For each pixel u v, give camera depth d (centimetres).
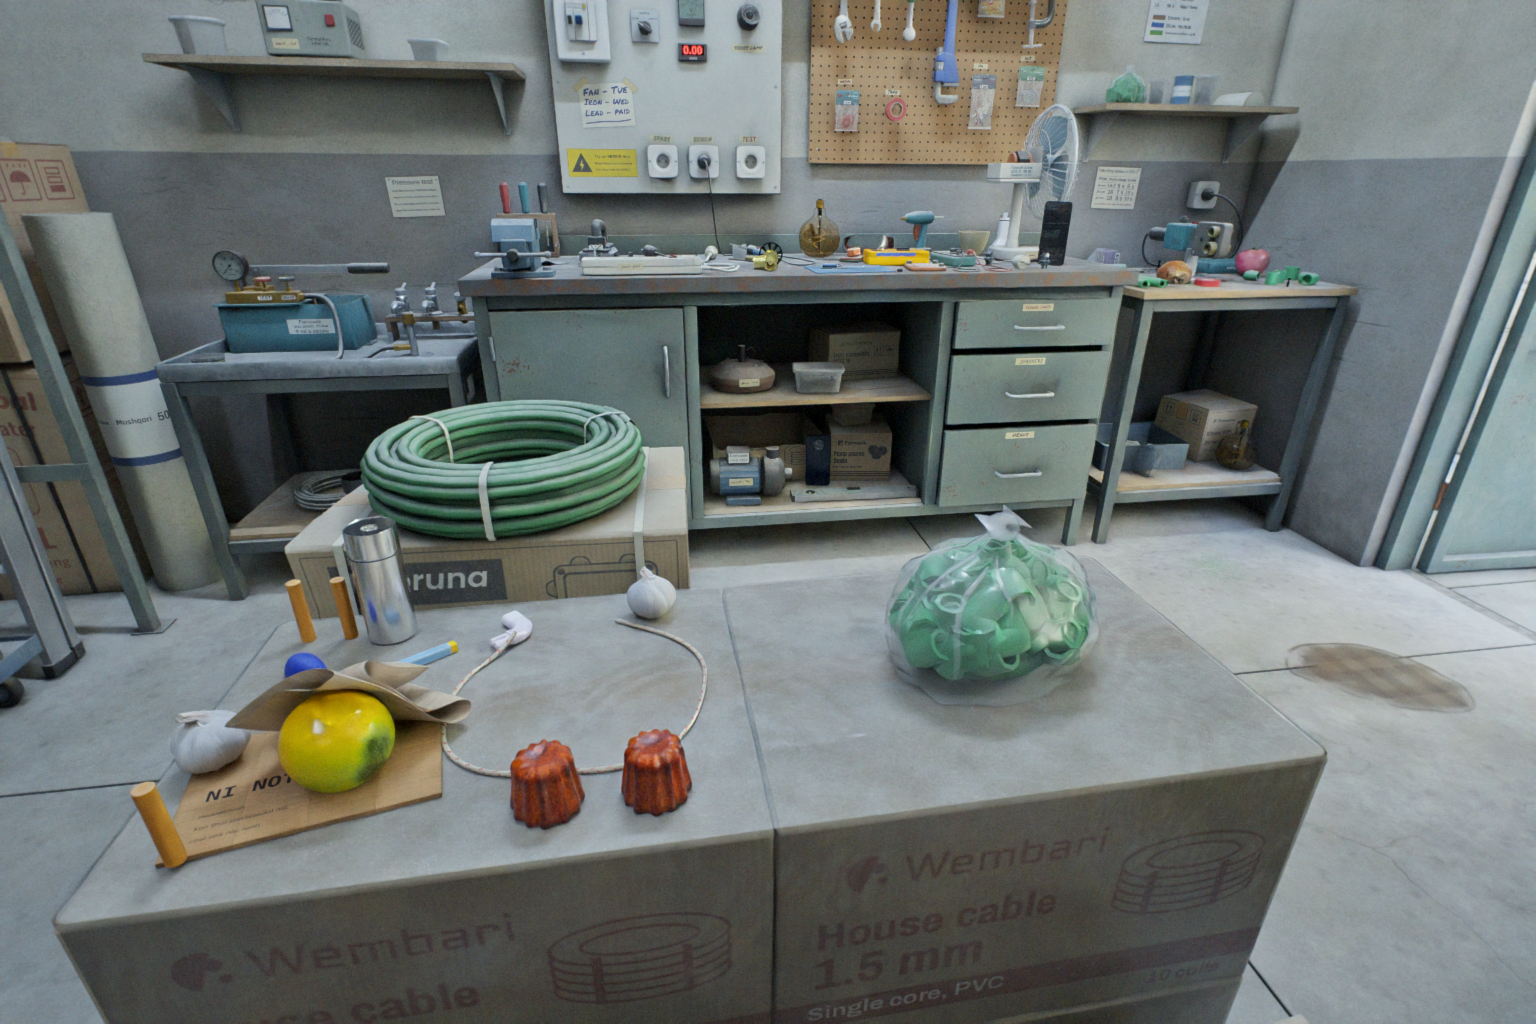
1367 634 200.9
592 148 222.6
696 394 208.4
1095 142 249.7
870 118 238.8
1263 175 262.7
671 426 209.0
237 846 52.7
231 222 225.4
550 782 53.7
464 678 70.0
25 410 196.1
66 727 164.7
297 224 228.2
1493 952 118.5
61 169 203.0
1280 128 254.5
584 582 89.7
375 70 202.1
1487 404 210.3
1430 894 128.0
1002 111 244.1
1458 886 129.5
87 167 214.6
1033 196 233.9
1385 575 230.9
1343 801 147.0
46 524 207.4
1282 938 120.5
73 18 201.1
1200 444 262.9
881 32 229.7
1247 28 247.7
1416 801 147.1
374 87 217.5
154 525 210.1
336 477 238.6
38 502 205.0
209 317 234.6
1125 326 283.3
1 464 169.3
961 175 252.4
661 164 225.1
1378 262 223.3
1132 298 223.6
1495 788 150.4
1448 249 203.6
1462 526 228.8
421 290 240.9
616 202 239.4
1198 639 198.3
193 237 225.4
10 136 209.1
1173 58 247.9
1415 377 214.5
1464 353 206.4
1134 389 228.6
